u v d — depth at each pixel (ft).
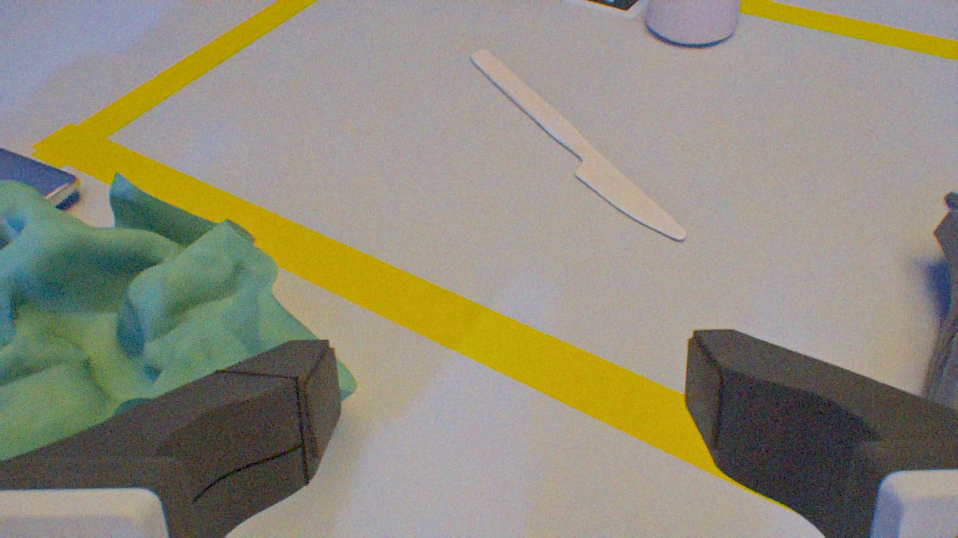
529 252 0.998
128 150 1.189
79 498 0.223
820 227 1.019
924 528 0.213
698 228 1.023
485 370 0.860
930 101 1.232
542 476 0.762
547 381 0.846
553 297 0.939
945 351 0.790
